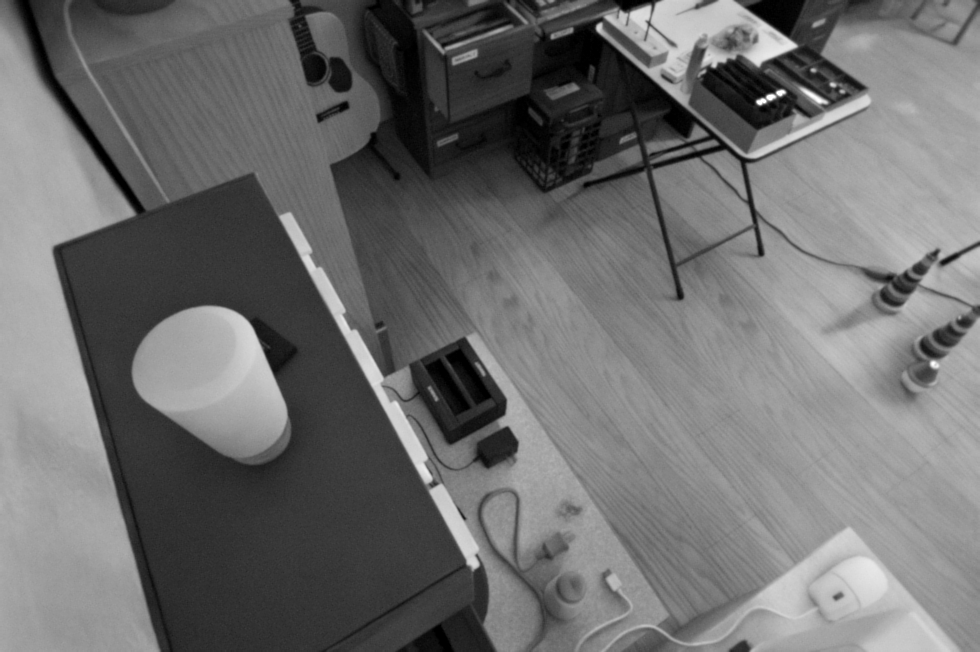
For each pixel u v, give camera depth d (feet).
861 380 6.262
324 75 6.946
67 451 1.059
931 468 5.764
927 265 6.162
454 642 1.657
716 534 5.424
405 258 7.080
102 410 1.267
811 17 7.592
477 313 6.675
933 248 7.212
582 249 7.169
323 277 1.623
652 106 7.805
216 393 0.907
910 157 8.047
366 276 6.936
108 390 1.292
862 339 6.527
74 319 1.387
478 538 3.044
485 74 6.247
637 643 4.956
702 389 6.195
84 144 2.586
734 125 4.905
